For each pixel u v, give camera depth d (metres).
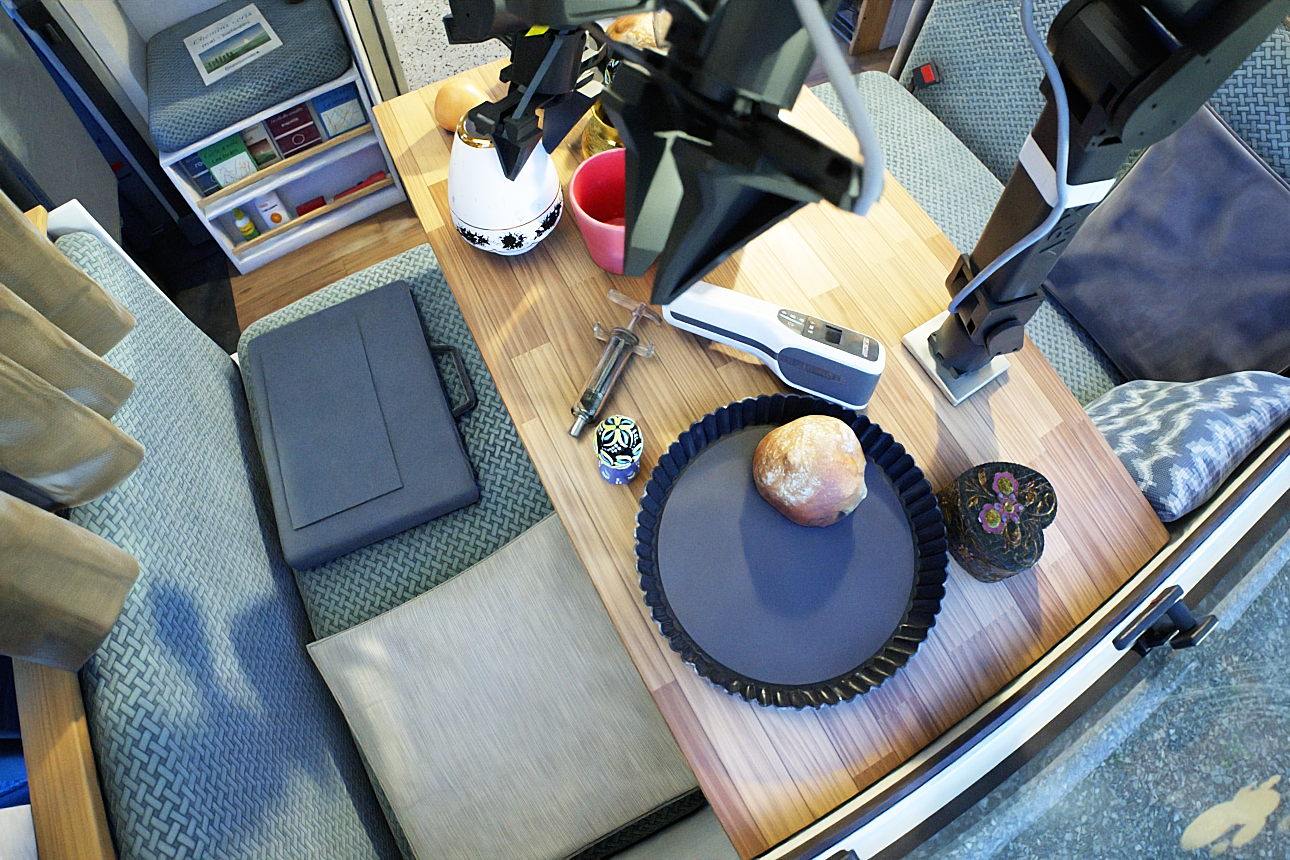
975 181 1.147
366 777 0.768
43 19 1.088
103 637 0.427
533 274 0.704
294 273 1.739
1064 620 0.544
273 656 0.711
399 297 0.974
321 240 1.788
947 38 1.167
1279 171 0.731
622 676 0.720
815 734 0.510
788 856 0.428
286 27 1.409
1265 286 0.746
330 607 0.817
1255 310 0.764
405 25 1.332
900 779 0.458
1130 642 0.436
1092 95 0.322
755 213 0.273
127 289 0.738
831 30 2.222
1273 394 0.630
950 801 0.439
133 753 0.438
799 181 0.221
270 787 0.567
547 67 0.491
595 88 0.583
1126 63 0.294
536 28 0.457
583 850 0.666
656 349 0.665
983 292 0.517
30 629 0.365
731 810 0.485
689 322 0.626
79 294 0.486
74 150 1.160
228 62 1.348
